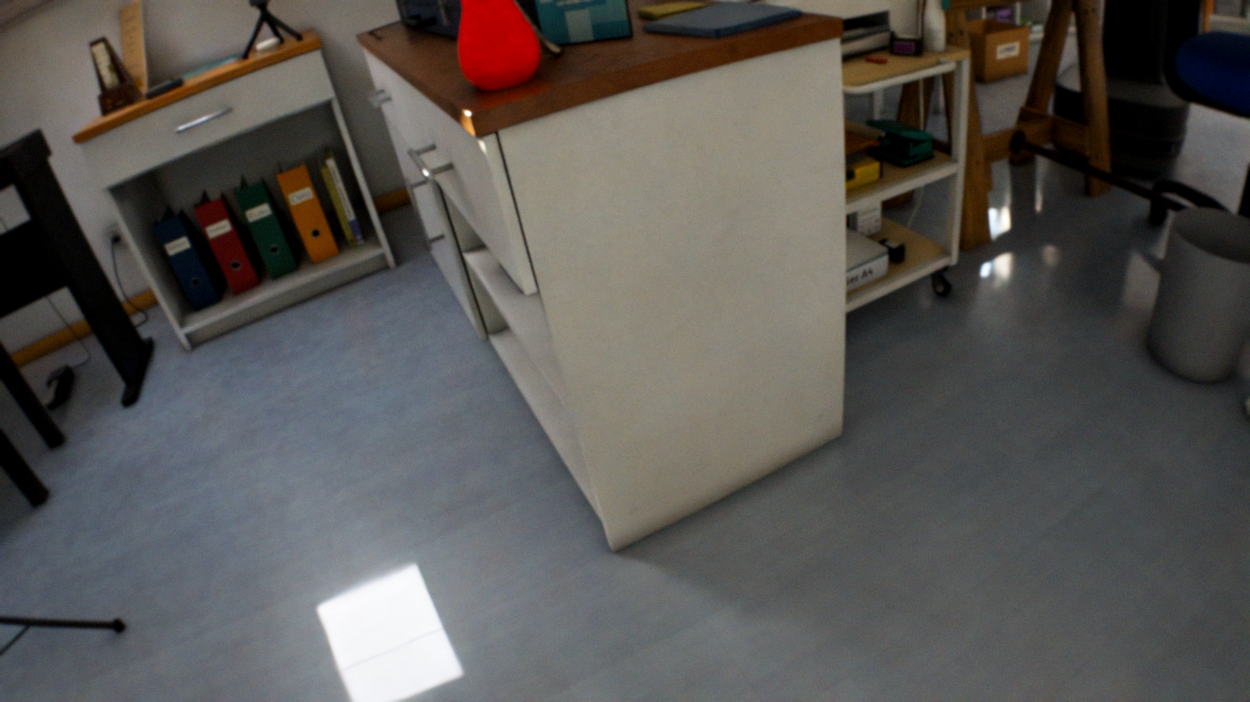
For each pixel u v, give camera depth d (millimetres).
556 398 1321
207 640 1047
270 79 1687
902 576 955
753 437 1108
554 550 1118
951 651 840
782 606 957
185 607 1114
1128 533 909
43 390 1941
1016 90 2609
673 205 837
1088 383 1187
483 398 1491
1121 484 985
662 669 909
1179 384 1127
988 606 880
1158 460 1002
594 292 848
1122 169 1887
